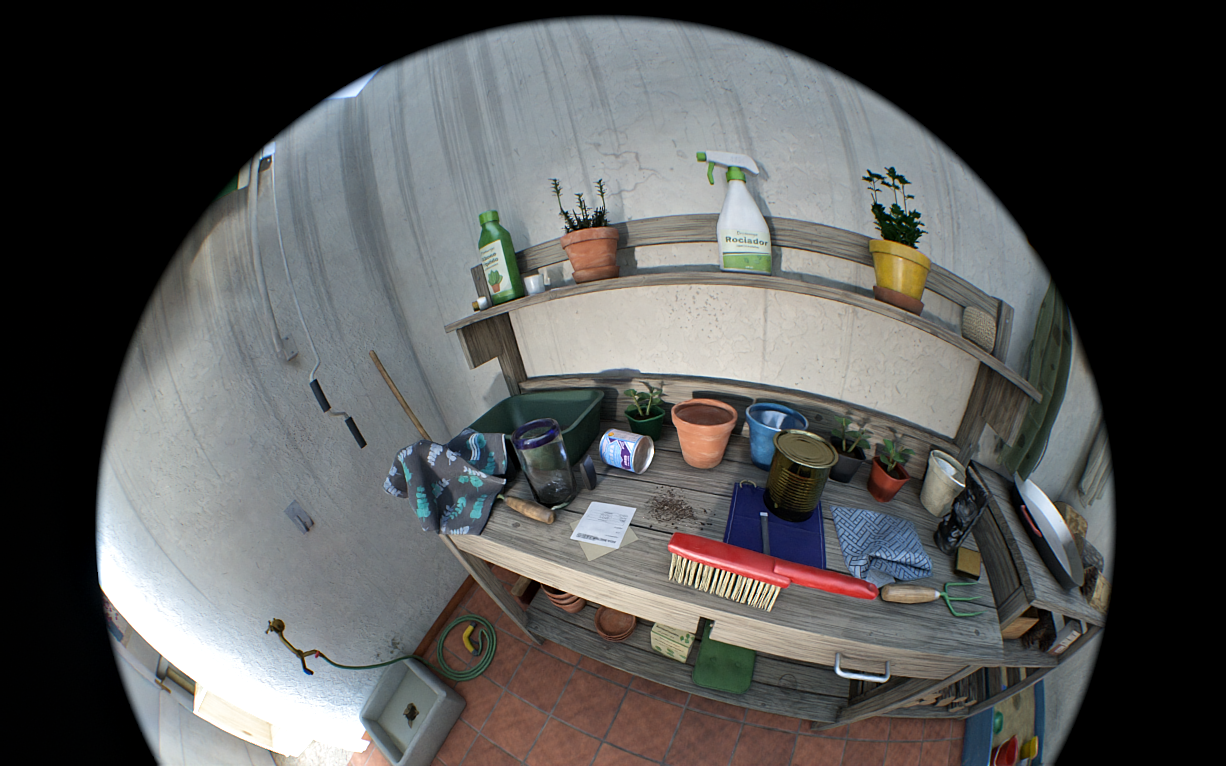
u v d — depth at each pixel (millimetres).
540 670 1142
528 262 490
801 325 413
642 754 845
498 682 1117
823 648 343
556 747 900
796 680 757
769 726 813
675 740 863
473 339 603
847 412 445
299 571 645
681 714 930
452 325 535
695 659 899
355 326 625
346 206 288
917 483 417
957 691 412
